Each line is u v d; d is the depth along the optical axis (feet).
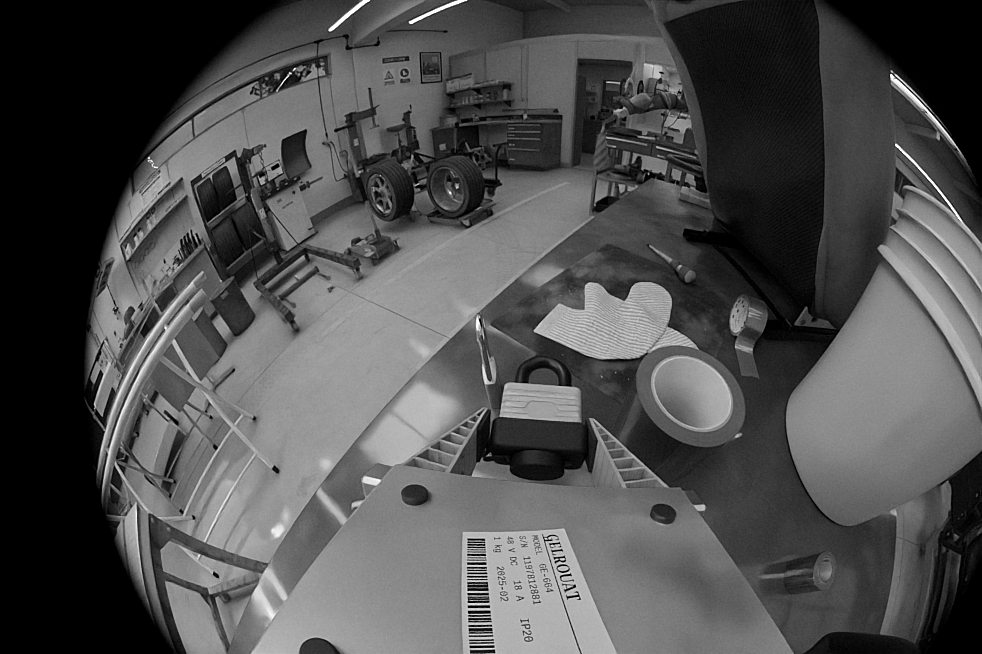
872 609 0.385
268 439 3.367
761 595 0.633
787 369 1.288
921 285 0.285
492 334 1.357
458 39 8.903
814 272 1.042
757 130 0.897
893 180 0.368
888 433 0.465
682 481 0.931
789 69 0.374
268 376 4.202
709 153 1.529
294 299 5.879
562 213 8.659
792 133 0.673
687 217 2.612
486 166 10.272
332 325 5.119
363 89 7.334
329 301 5.686
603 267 1.767
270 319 5.390
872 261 0.724
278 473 3.048
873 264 0.735
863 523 0.698
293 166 7.156
